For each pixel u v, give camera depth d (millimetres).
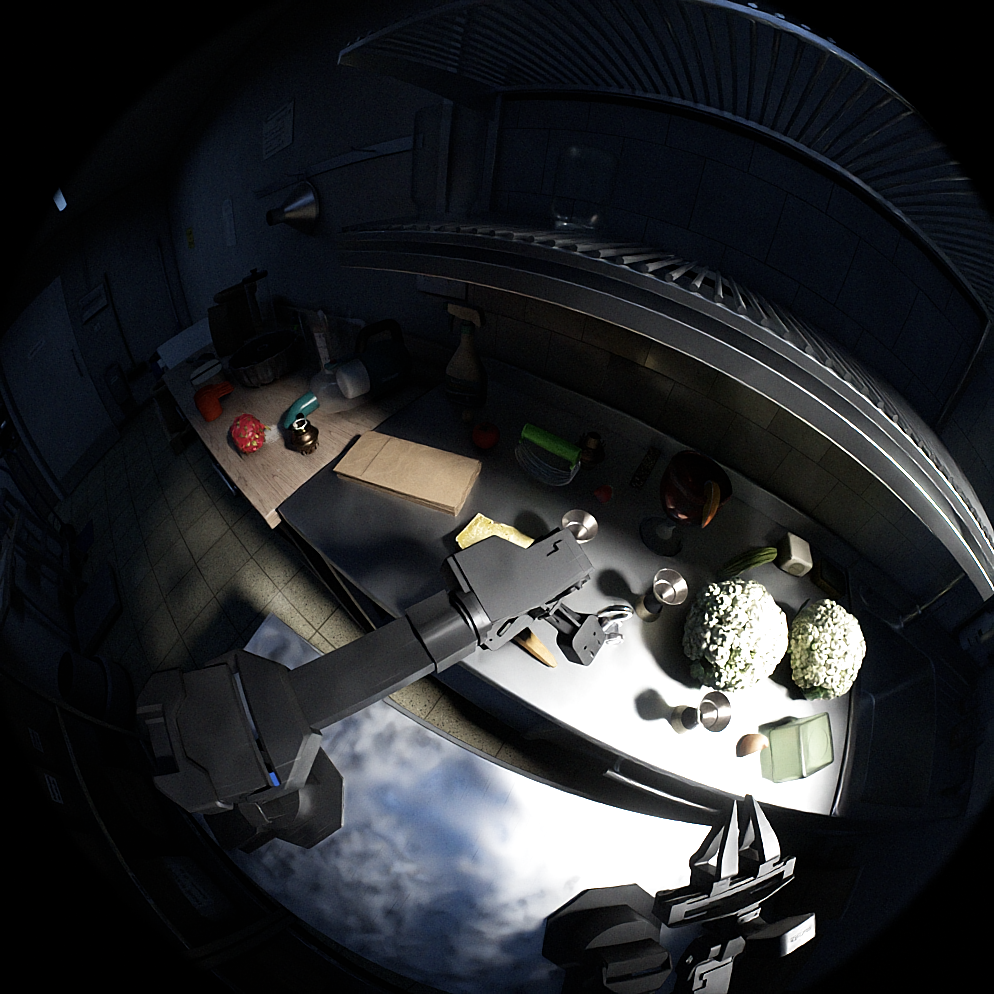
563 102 320
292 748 138
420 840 337
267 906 374
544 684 415
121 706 595
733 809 175
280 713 149
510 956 199
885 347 309
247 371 732
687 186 358
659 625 483
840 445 207
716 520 639
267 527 1487
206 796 85
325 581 823
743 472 662
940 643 415
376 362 708
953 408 232
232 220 904
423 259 311
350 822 332
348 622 1269
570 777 989
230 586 1245
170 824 376
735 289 277
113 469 1512
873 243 213
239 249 1039
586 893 287
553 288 273
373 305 919
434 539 540
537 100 331
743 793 306
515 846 348
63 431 968
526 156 437
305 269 943
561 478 660
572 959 190
